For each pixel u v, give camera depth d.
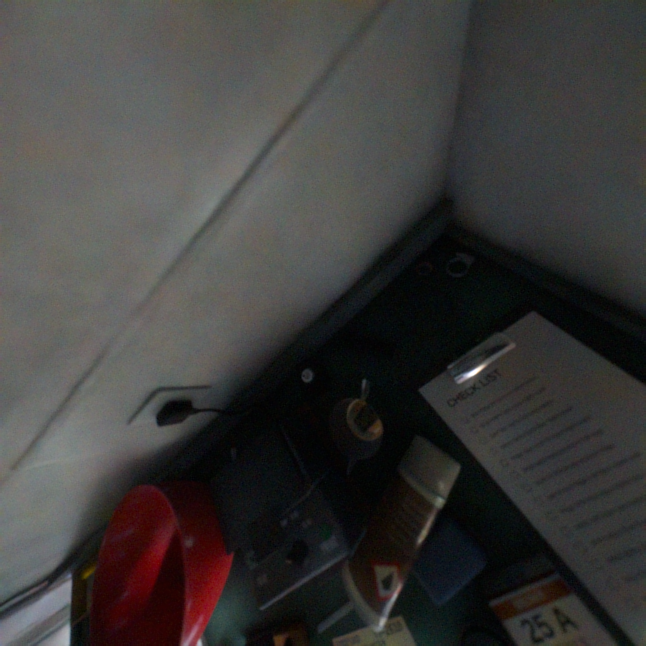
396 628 0.277
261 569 0.300
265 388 0.431
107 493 0.418
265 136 0.149
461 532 0.251
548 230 0.251
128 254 0.153
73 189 0.117
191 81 0.113
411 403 0.338
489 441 0.280
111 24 0.090
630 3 0.120
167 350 0.240
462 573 0.239
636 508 0.215
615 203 0.188
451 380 0.317
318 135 0.169
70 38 0.088
